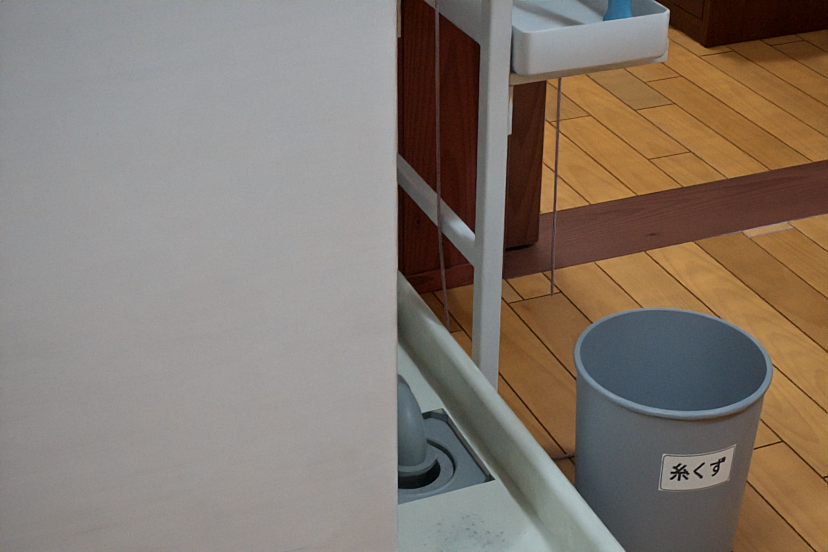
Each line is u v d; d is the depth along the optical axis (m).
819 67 2.428
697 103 2.288
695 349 1.307
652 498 1.210
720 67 2.426
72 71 0.774
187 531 0.955
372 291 0.919
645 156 2.110
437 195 1.437
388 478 1.001
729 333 1.277
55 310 0.839
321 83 0.835
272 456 0.952
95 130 0.795
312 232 0.881
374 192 0.884
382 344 0.943
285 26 0.809
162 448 0.915
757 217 1.939
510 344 1.656
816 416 1.531
